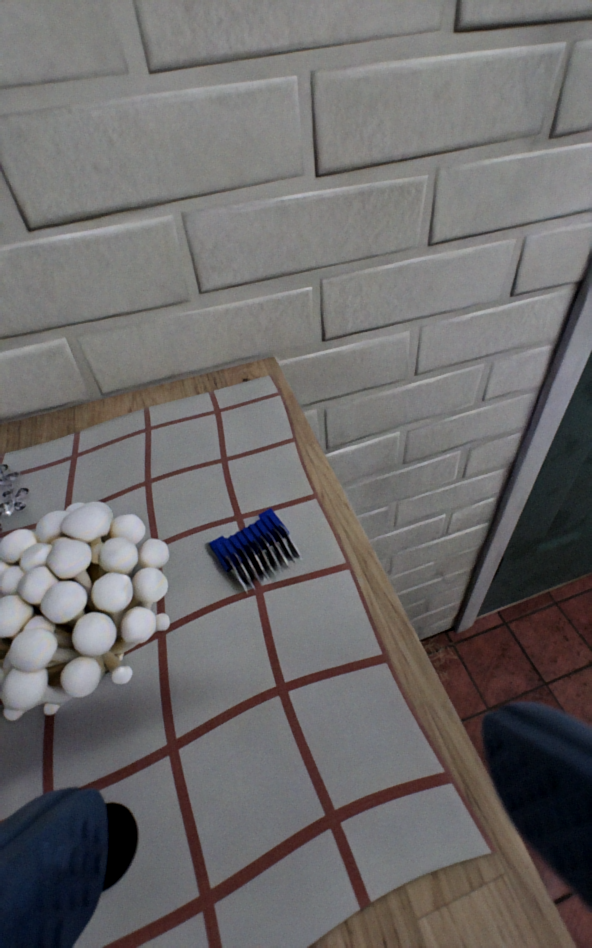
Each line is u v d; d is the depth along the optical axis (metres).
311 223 0.396
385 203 0.406
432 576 0.951
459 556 0.928
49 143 0.304
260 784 0.218
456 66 0.353
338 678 0.248
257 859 0.200
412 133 0.374
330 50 0.324
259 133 0.340
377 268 0.446
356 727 0.232
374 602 0.278
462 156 0.403
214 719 0.239
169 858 0.202
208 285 0.401
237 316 0.430
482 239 0.465
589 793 0.052
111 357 0.416
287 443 0.374
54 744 0.235
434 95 0.361
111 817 0.208
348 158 0.370
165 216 0.357
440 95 0.363
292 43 0.313
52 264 0.351
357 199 0.396
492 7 0.336
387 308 0.478
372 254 0.434
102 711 0.245
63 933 0.062
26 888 0.056
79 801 0.072
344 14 0.312
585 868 0.054
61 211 0.330
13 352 0.385
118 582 0.214
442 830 0.203
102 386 0.431
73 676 0.201
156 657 0.262
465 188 0.420
